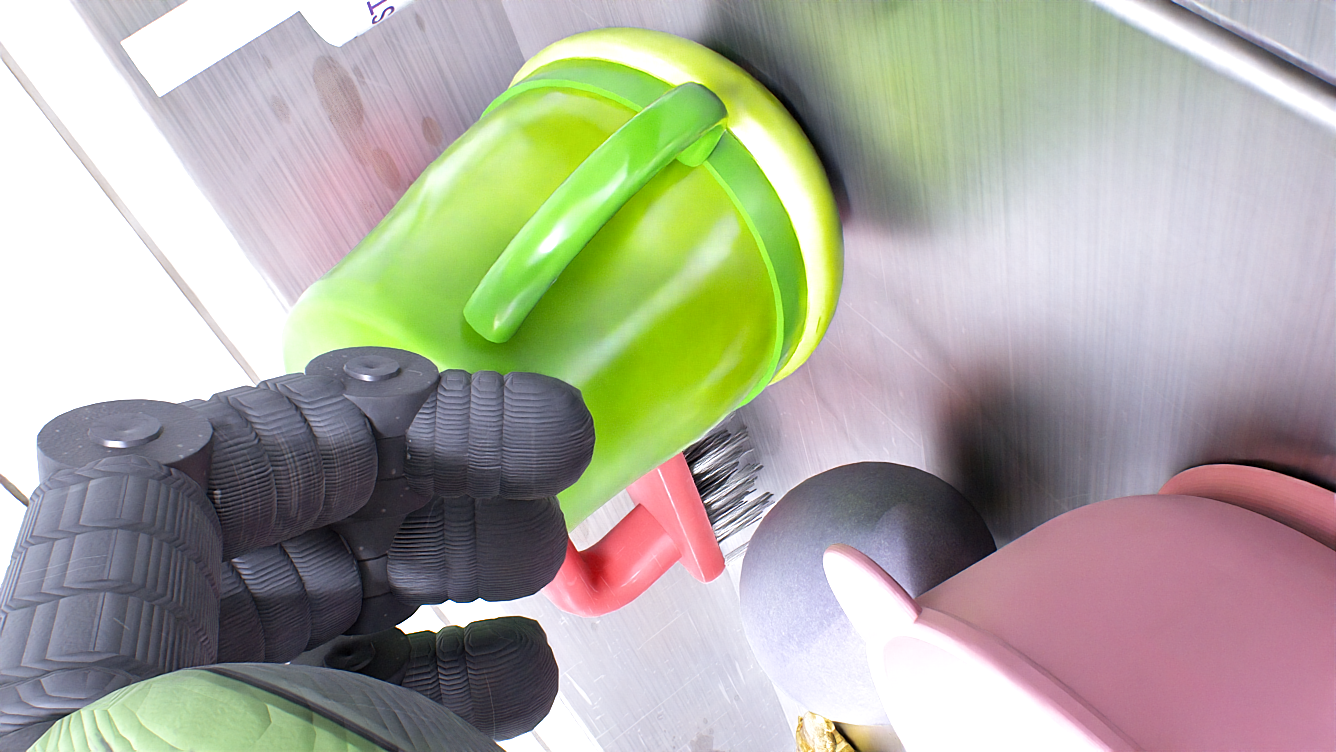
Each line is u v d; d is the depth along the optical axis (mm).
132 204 381
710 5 263
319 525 135
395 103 387
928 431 305
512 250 202
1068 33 173
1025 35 182
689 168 234
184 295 409
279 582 139
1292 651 160
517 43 400
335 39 286
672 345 229
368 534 147
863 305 292
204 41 277
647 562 478
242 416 127
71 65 347
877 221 259
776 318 248
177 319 413
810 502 292
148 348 413
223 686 75
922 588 270
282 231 390
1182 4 128
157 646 93
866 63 224
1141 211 184
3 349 384
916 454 321
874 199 254
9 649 90
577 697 644
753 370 250
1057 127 189
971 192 221
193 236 399
